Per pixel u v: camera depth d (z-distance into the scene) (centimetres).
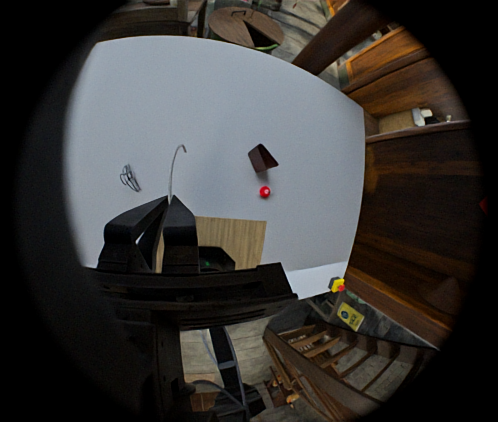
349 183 67.3
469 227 37.3
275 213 56.6
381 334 89.7
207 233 49.2
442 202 62.5
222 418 7.4
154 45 32.3
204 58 39.8
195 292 6.5
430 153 70.1
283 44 132.1
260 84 47.8
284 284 7.2
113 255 5.8
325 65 54.3
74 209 33.7
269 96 49.5
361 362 74.3
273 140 52.5
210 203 49.2
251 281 7.0
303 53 53.9
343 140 63.0
